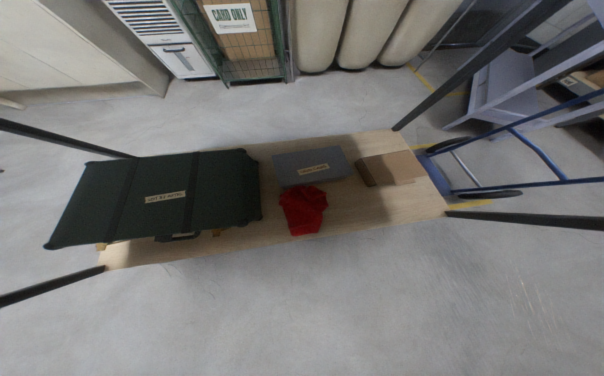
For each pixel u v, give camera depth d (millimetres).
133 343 507
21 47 657
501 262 621
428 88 1105
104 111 973
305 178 439
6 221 673
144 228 327
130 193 361
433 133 919
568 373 486
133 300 556
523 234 670
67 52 698
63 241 314
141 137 885
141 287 573
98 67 780
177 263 609
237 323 531
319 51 934
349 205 507
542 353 505
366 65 1109
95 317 534
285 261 615
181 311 544
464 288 582
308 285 581
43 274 588
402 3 753
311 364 489
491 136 913
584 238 665
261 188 531
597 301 568
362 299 564
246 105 1010
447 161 832
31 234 651
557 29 1131
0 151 833
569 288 585
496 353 504
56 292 564
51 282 334
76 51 699
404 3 756
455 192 726
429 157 843
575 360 499
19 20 577
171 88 1079
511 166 822
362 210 500
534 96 816
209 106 1003
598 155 860
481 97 808
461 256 629
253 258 619
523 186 500
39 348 499
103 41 726
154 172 386
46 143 860
